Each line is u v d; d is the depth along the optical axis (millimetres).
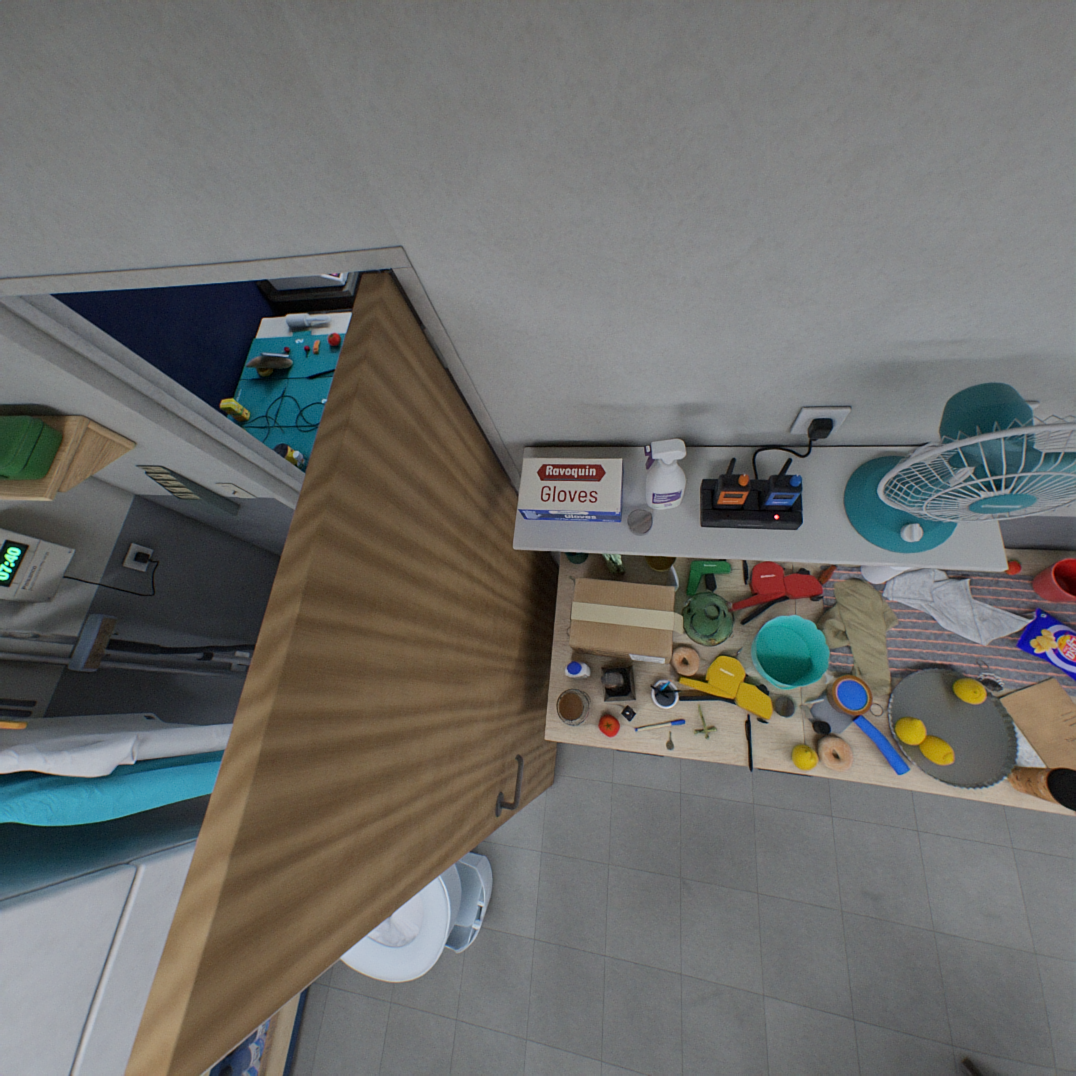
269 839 533
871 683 1382
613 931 2053
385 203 620
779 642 1465
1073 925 1810
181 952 465
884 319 709
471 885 2118
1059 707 1287
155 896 1296
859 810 2026
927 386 831
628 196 578
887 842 1977
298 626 561
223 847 489
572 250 655
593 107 498
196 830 1538
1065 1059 1706
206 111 546
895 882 1934
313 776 599
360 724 694
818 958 1905
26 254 777
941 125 487
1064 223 564
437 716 954
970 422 698
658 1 422
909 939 1875
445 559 961
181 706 2059
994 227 574
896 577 1443
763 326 744
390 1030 2097
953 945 1849
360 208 631
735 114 491
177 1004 451
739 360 819
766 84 467
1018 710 1300
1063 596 1302
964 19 418
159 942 1314
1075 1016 1736
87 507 1701
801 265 640
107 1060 1205
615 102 492
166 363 1955
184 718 2074
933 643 1388
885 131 494
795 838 2036
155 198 654
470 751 1147
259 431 2136
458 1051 2028
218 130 562
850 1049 1813
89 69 524
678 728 1446
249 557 2382
